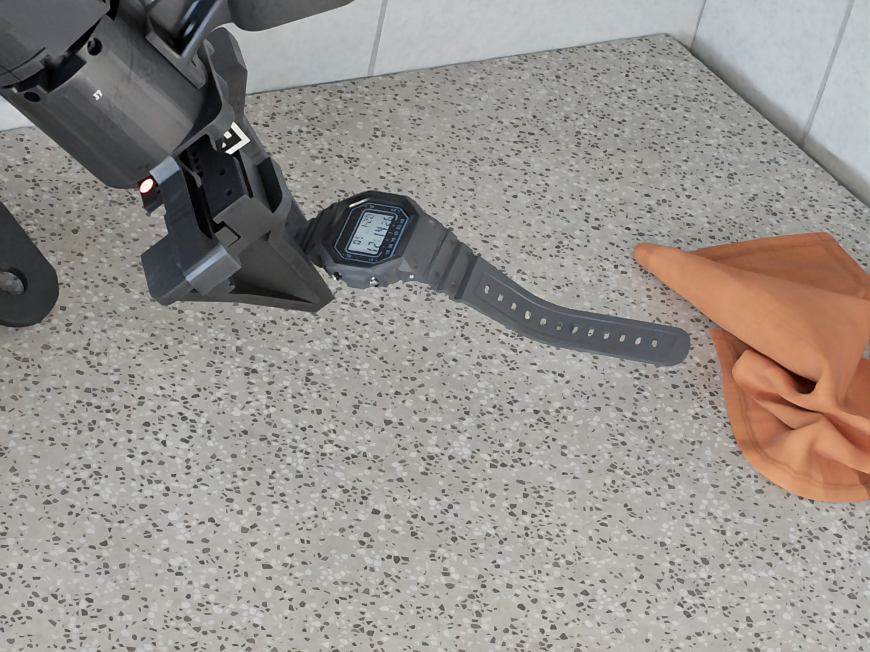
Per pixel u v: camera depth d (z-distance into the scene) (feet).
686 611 3.112
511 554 3.135
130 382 3.273
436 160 3.945
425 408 3.364
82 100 2.416
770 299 3.570
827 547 3.289
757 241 3.936
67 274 3.455
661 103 4.279
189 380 3.305
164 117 2.470
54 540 2.972
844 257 3.951
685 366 3.590
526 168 3.985
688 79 4.379
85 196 3.636
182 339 3.381
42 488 3.050
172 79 2.471
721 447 3.434
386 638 2.949
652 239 3.878
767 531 3.291
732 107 4.323
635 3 4.427
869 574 3.258
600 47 4.413
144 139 2.471
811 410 3.527
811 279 3.870
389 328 3.511
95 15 2.350
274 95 4.014
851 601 3.201
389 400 3.362
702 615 3.112
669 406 3.493
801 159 4.212
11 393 3.199
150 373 3.299
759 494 3.359
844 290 3.734
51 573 2.921
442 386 3.417
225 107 2.490
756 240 3.938
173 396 3.267
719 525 3.280
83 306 3.398
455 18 4.178
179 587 2.948
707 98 4.332
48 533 2.981
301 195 3.767
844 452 3.401
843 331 3.531
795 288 3.620
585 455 3.350
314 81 4.080
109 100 2.426
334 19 4.012
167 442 3.181
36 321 3.327
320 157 3.876
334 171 3.849
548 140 4.080
